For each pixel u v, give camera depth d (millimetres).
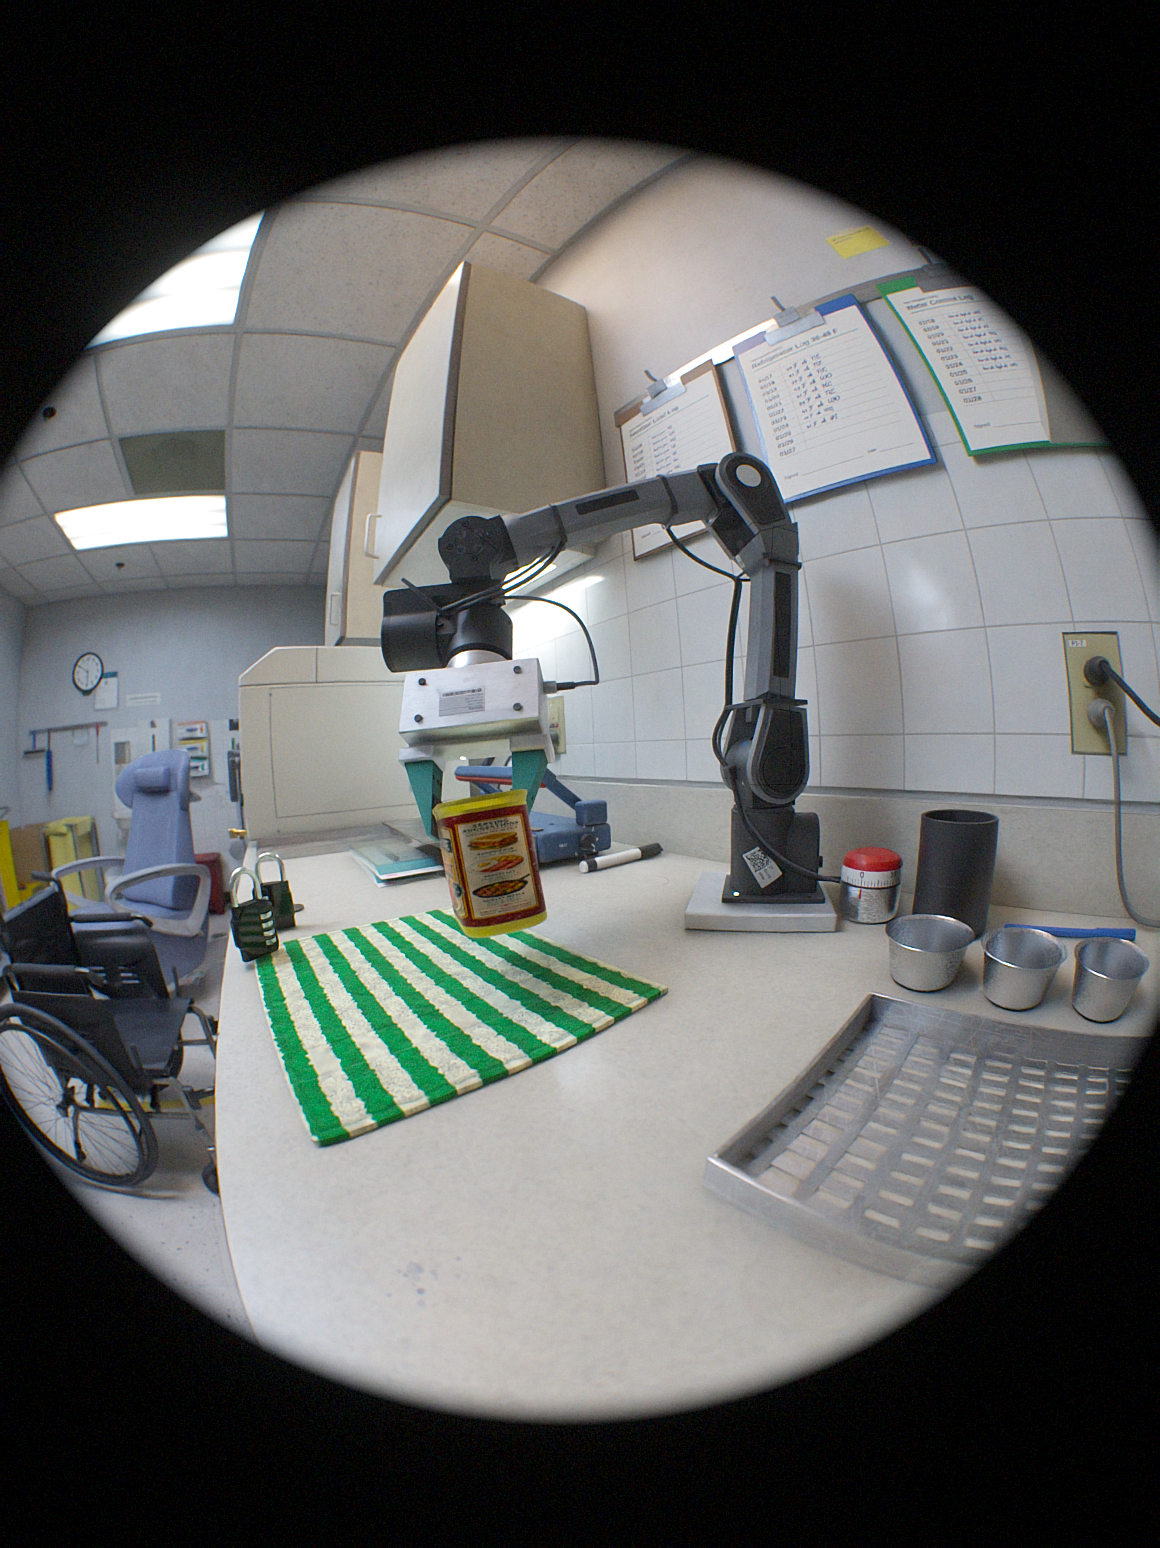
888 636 419
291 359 1001
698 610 637
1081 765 248
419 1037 241
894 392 317
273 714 838
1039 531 242
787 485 474
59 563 1534
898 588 399
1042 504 228
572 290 750
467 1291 84
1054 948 170
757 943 356
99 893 2293
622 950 371
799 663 519
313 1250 88
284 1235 90
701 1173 137
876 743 448
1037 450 205
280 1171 124
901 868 349
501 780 755
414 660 399
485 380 607
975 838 269
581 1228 115
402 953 362
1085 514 185
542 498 687
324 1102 173
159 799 1753
